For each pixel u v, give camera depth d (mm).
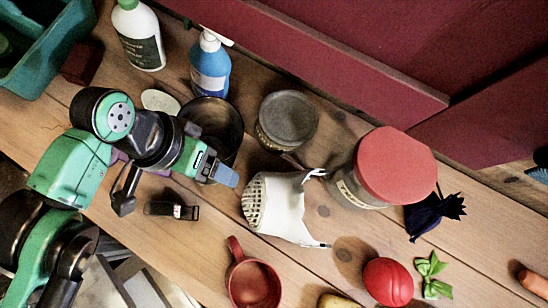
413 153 497
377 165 493
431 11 168
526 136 189
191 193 637
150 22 593
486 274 569
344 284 570
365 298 561
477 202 611
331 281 572
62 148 242
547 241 584
